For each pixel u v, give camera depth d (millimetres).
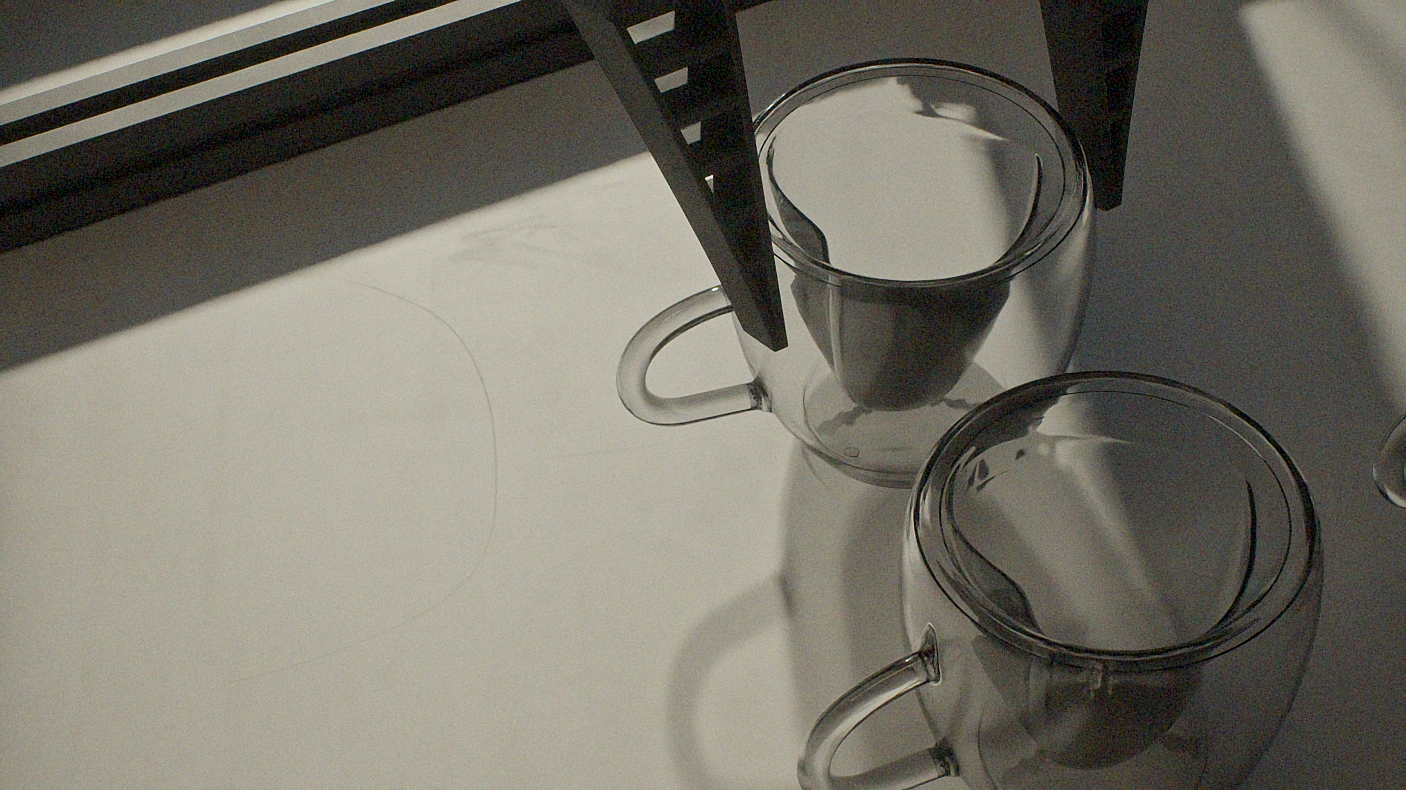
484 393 803
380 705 728
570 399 800
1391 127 865
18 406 806
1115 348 805
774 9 915
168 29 920
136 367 815
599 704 726
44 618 752
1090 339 808
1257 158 858
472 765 714
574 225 849
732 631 740
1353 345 803
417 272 838
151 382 811
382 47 862
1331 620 735
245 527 771
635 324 819
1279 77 883
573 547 762
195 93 850
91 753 721
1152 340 807
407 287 833
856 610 744
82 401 806
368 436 793
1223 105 875
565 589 752
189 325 826
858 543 759
